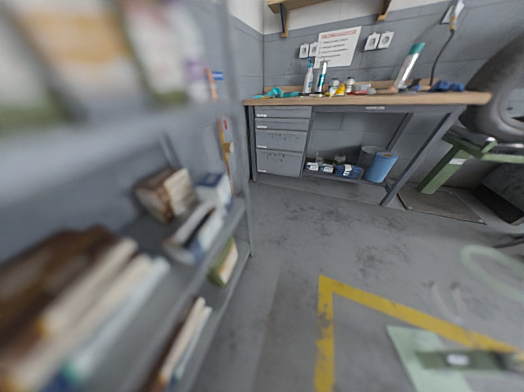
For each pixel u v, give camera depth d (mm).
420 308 704
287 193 1477
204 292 706
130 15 192
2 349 194
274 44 1288
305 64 1289
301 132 1119
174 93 271
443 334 630
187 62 299
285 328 672
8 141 134
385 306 717
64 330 240
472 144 971
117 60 189
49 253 309
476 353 424
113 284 290
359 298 748
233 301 767
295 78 1376
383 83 1143
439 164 1221
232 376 570
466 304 706
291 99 996
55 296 243
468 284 771
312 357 598
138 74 229
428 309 699
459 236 996
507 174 1096
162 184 483
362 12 1010
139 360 280
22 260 299
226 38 304
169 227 545
